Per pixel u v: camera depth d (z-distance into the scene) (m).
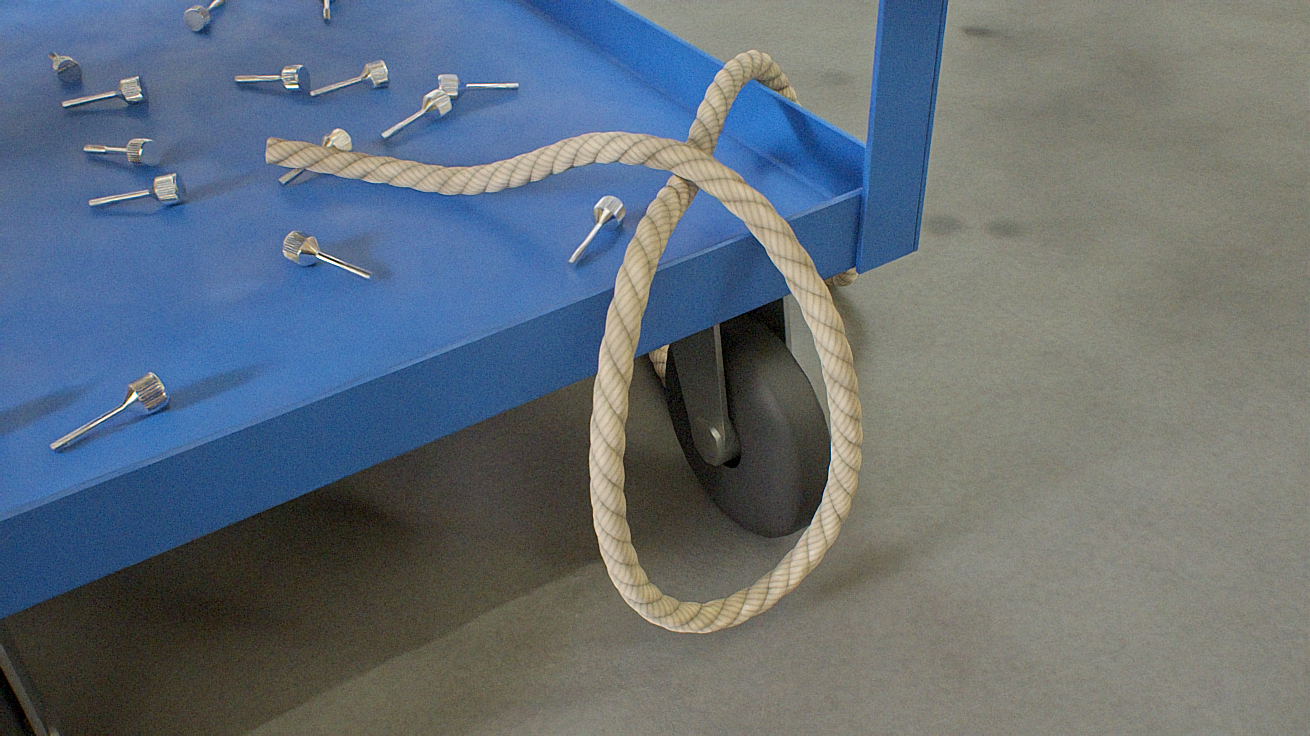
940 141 0.825
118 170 0.539
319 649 0.496
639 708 0.469
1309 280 0.682
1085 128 0.833
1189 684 0.470
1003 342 0.645
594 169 0.527
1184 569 0.516
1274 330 0.647
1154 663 0.479
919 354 0.639
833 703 0.468
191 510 0.355
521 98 0.585
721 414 0.496
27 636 0.506
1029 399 0.608
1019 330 0.653
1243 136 0.817
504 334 0.387
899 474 0.568
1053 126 0.837
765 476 0.495
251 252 0.482
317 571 0.530
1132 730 0.455
